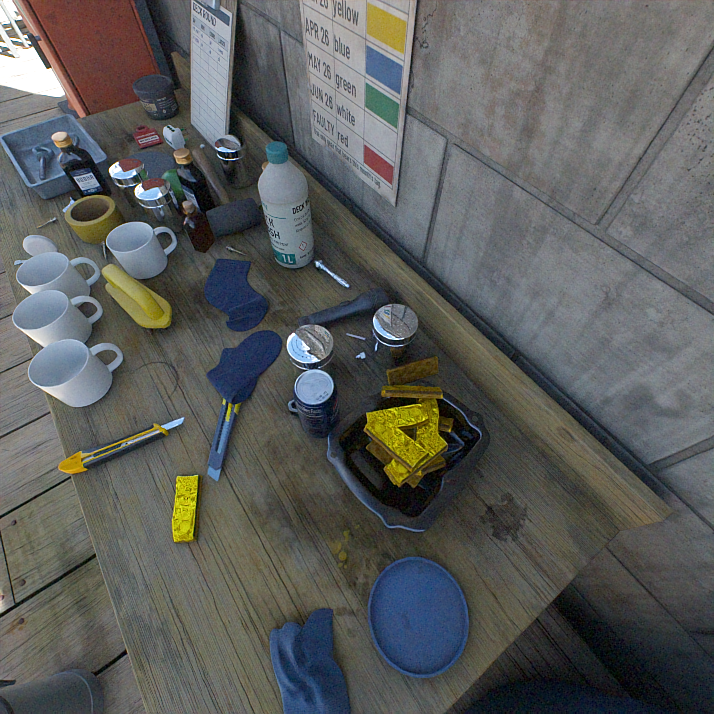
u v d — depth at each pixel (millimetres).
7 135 965
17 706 846
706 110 288
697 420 414
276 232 701
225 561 505
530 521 531
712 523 462
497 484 557
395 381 632
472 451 536
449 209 565
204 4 846
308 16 604
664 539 541
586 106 352
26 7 943
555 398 581
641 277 387
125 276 659
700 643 585
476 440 553
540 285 497
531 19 354
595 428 544
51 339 637
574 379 529
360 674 444
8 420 1530
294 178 634
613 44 314
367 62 547
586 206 398
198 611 476
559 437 530
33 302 655
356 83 589
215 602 481
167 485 556
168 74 1277
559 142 388
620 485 479
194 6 880
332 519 532
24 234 836
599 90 338
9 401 1573
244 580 494
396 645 456
